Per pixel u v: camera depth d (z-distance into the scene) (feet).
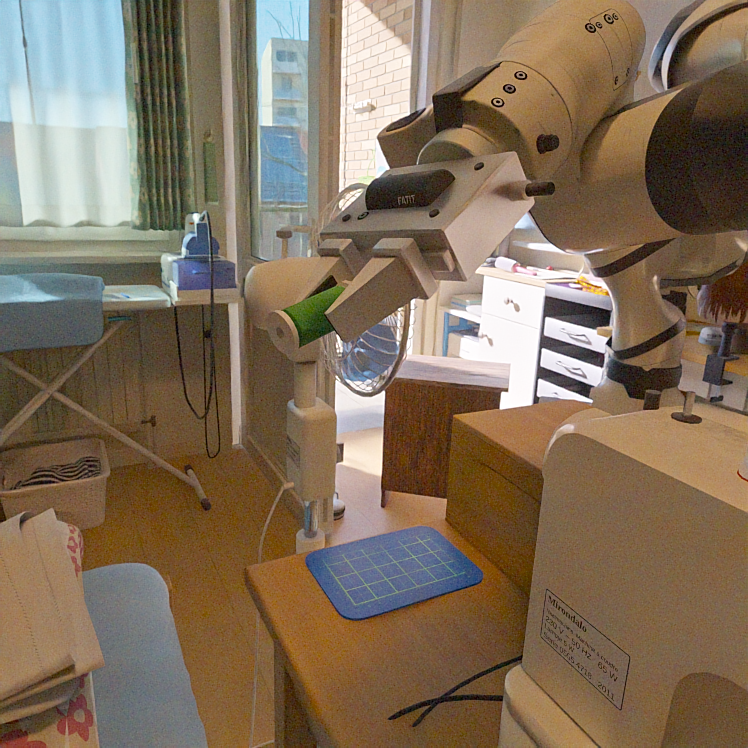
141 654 2.765
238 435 9.431
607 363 3.488
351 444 9.617
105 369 7.957
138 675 2.652
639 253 3.114
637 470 1.096
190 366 8.714
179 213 7.647
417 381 7.112
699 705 1.178
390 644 1.944
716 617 0.986
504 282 8.583
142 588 3.229
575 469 1.231
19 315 6.019
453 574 2.297
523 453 2.194
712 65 1.714
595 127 1.456
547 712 1.335
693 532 1.008
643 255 3.117
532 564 2.157
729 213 1.248
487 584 2.262
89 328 6.360
